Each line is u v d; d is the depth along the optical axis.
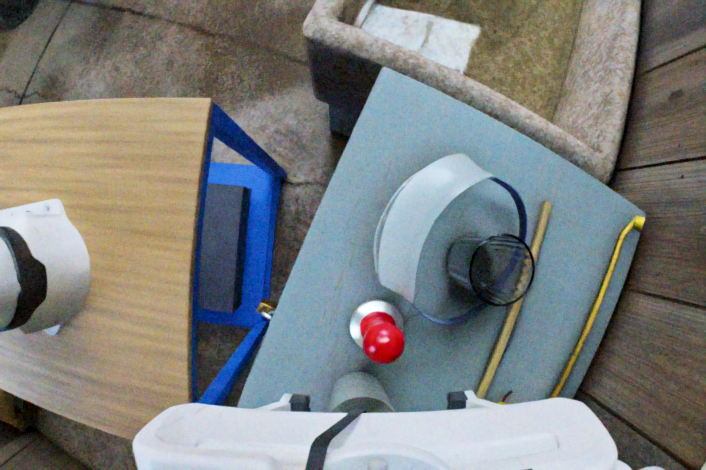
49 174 0.461
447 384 0.468
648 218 0.481
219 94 1.280
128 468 1.322
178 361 0.478
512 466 0.122
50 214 0.433
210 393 0.646
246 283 1.159
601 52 0.649
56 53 1.243
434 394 0.468
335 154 1.302
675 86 0.468
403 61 0.555
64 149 0.460
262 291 1.162
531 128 0.565
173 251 0.472
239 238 1.065
